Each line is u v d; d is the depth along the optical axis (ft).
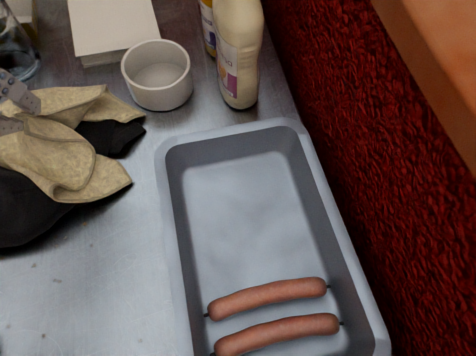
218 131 1.445
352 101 1.232
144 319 1.281
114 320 1.281
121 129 1.610
